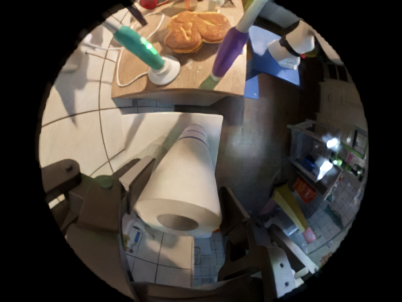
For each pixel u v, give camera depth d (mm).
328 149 440
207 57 159
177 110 952
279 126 1043
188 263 240
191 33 99
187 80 183
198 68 172
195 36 103
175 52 148
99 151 170
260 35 203
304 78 697
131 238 236
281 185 1375
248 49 645
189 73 176
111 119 205
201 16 67
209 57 159
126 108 267
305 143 881
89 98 101
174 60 149
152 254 243
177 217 70
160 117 257
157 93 237
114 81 155
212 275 777
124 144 283
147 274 133
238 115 992
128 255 163
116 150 247
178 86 188
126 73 154
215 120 268
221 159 1206
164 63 133
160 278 135
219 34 98
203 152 105
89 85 84
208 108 957
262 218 2084
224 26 83
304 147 905
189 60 161
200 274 797
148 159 56
